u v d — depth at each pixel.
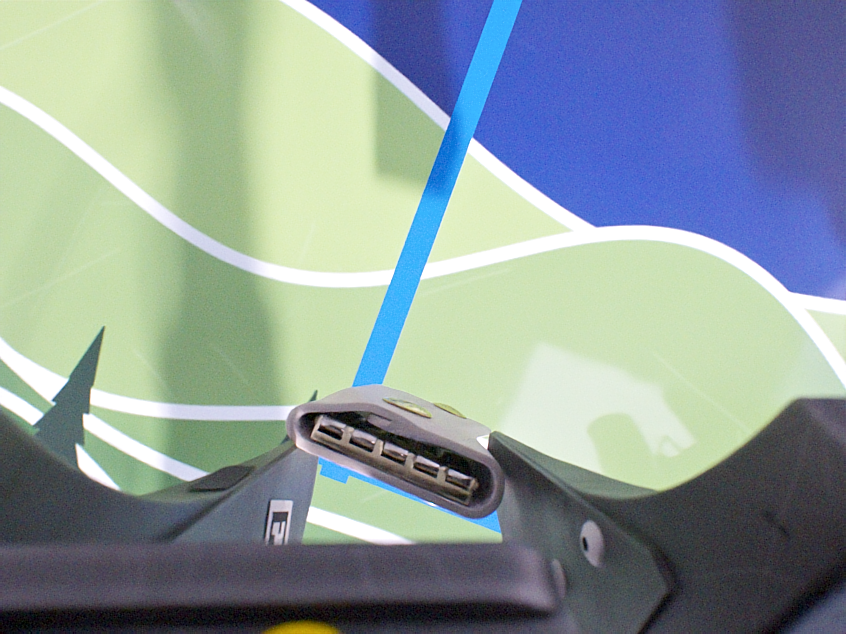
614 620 0.066
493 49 0.332
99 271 0.318
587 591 0.075
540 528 0.096
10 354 0.314
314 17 0.331
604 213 0.327
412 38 0.332
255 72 0.328
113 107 0.325
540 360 0.321
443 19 0.333
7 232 0.318
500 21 0.333
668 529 0.054
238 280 0.319
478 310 0.322
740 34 0.337
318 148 0.326
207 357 0.316
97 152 0.323
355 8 0.332
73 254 0.318
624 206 0.328
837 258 0.329
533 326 0.322
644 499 0.059
